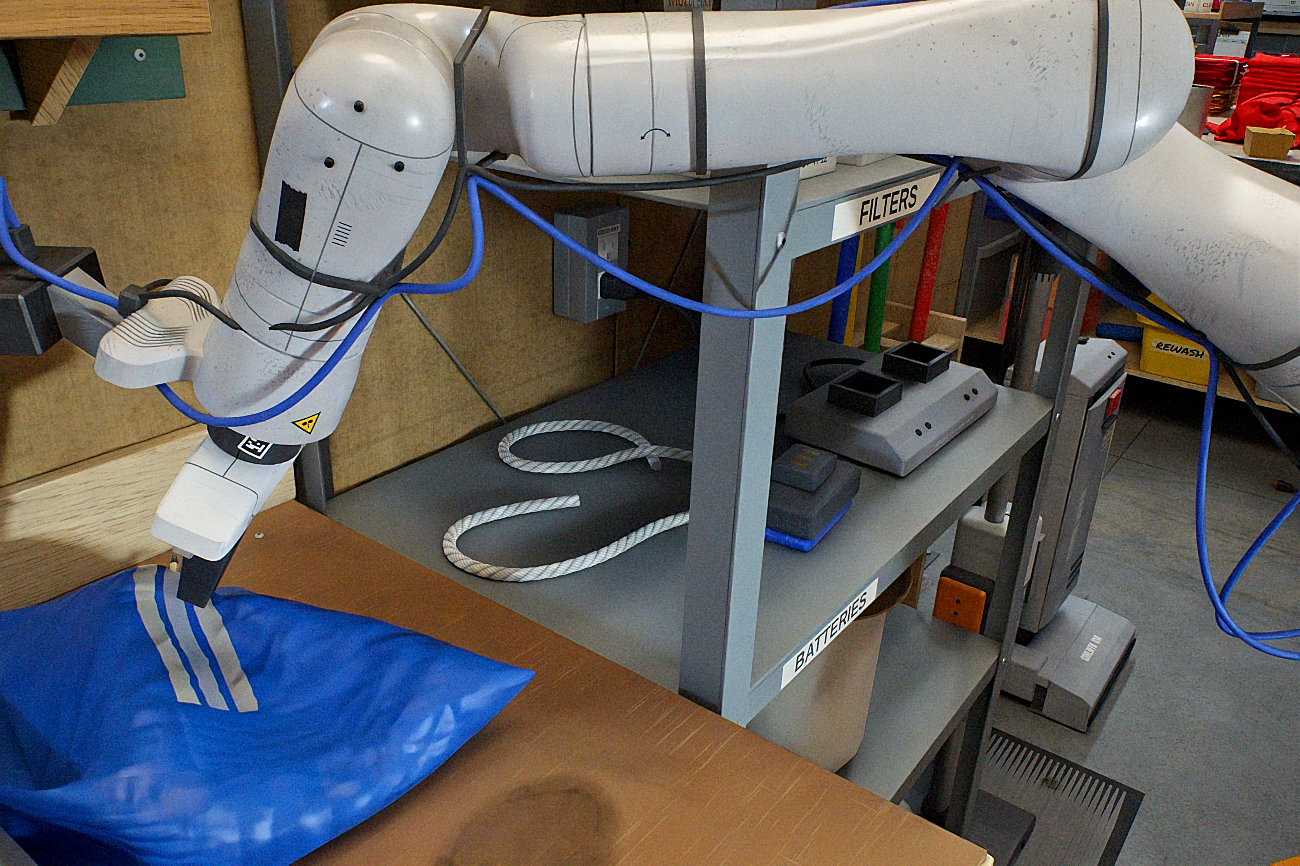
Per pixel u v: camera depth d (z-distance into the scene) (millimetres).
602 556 861
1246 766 1933
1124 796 1842
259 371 490
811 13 443
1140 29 435
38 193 686
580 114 435
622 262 1142
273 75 759
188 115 753
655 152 452
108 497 764
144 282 761
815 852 566
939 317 1820
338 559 818
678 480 1013
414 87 414
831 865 558
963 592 1417
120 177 726
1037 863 1689
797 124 444
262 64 763
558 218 1095
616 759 625
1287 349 509
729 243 567
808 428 1081
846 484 928
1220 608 586
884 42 434
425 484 983
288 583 784
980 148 448
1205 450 574
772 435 631
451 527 888
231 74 771
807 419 1079
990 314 3744
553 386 1185
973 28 433
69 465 754
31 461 731
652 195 593
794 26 439
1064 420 1864
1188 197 517
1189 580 2535
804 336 1431
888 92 437
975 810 1720
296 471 913
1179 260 523
